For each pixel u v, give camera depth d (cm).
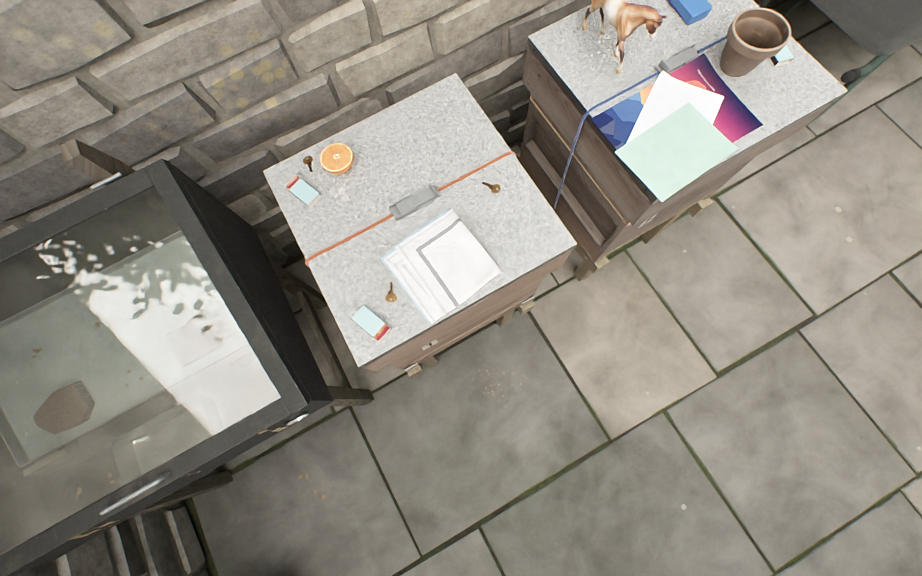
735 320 163.9
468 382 163.5
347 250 88.3
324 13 96.8
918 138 180.5
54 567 106.7
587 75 96.8
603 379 160.7
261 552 151.3
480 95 147.8
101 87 86.5
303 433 162.2
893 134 181.7
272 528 153.2
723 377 158.4
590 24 100.7
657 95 94.0
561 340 165.7
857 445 149.5
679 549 143.9
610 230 122.0
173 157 107.0
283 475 158.1
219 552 152.1
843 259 168.0
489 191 90.1
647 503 148.4
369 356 81.8
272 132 117.6
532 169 144.6
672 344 162.8
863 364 156.8
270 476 158.2
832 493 145.9
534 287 118.5
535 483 152.2
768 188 178.2
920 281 163.9
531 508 150.1
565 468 153.4
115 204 82.3
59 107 84.1
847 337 159.8
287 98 109.4
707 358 160.9
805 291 165.4
